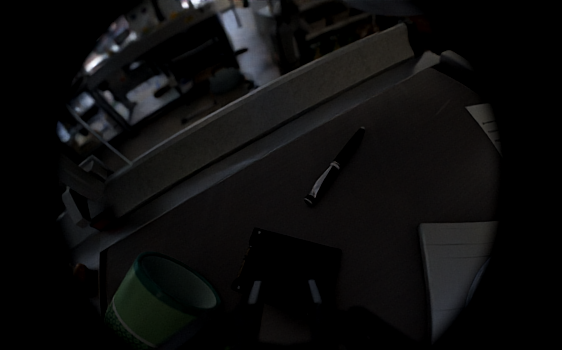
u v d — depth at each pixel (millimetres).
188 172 320
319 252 199
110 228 311
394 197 215
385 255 186
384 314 160
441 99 273
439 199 199
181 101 2541
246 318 108
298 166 275
